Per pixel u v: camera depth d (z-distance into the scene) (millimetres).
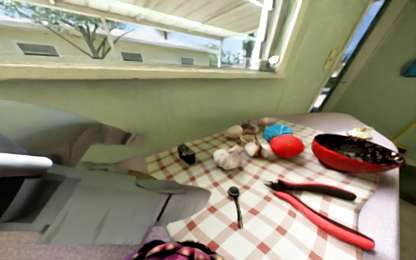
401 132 1353
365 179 234
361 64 1336
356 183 225
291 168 259
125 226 52
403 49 1198
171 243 97
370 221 167
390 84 1323
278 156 297
